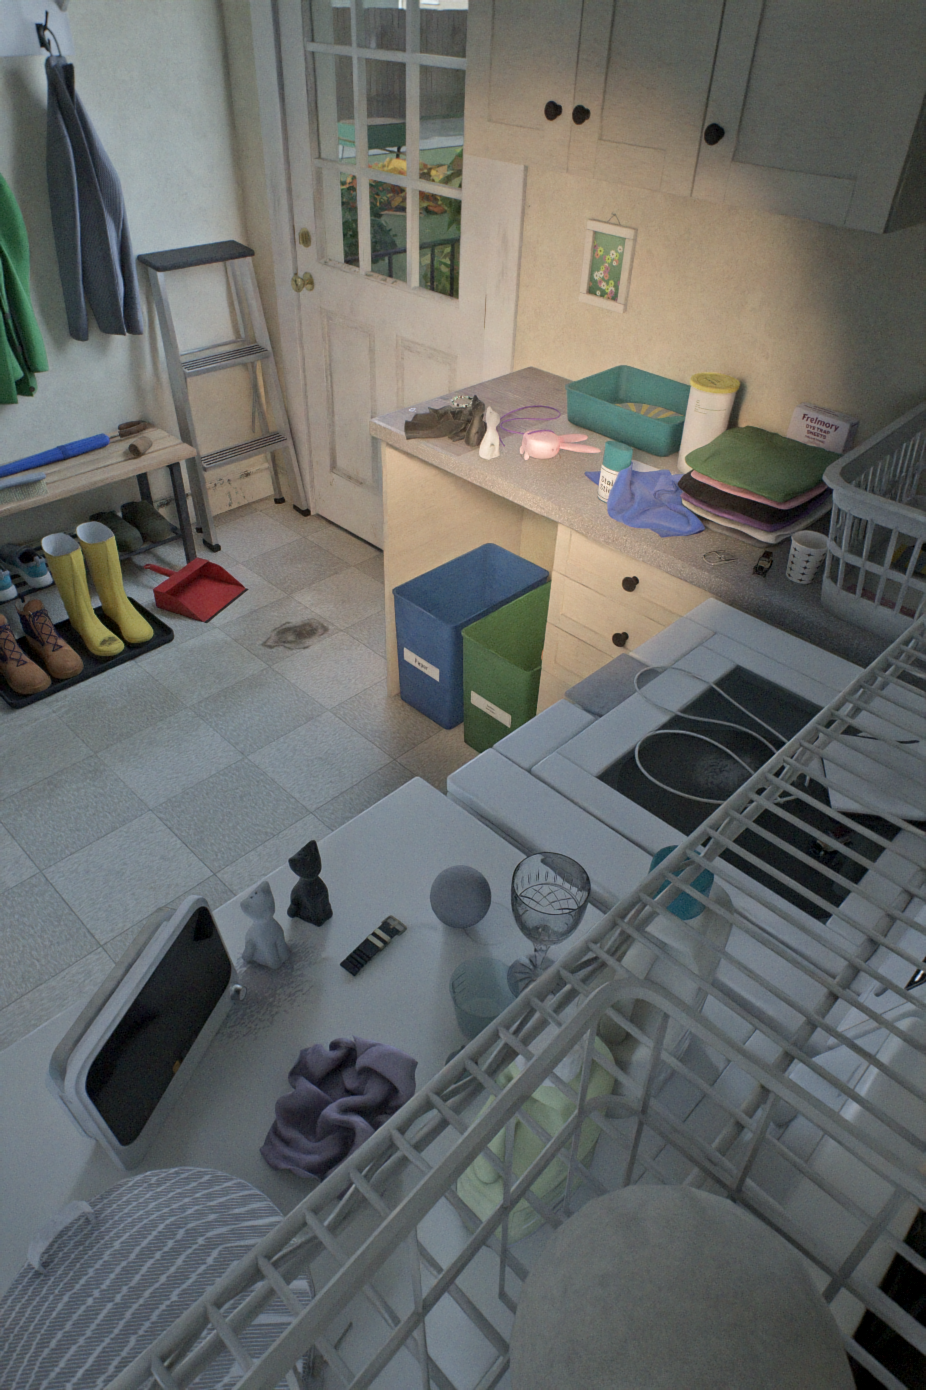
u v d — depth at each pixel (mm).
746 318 2045
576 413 2186
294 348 3282
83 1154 817
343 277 2952
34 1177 800
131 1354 580
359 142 2653
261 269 3245
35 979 1967
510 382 2434
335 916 1034
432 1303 191
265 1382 145
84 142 2567
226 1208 655
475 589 2819
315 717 2695
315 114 2744
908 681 1484
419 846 1122
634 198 2111
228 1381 572
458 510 2589
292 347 3288
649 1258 176
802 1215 645
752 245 1964
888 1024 298
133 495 3376
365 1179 254
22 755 2520
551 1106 656
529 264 2404
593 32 1685
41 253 2757
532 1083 186
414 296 2760
